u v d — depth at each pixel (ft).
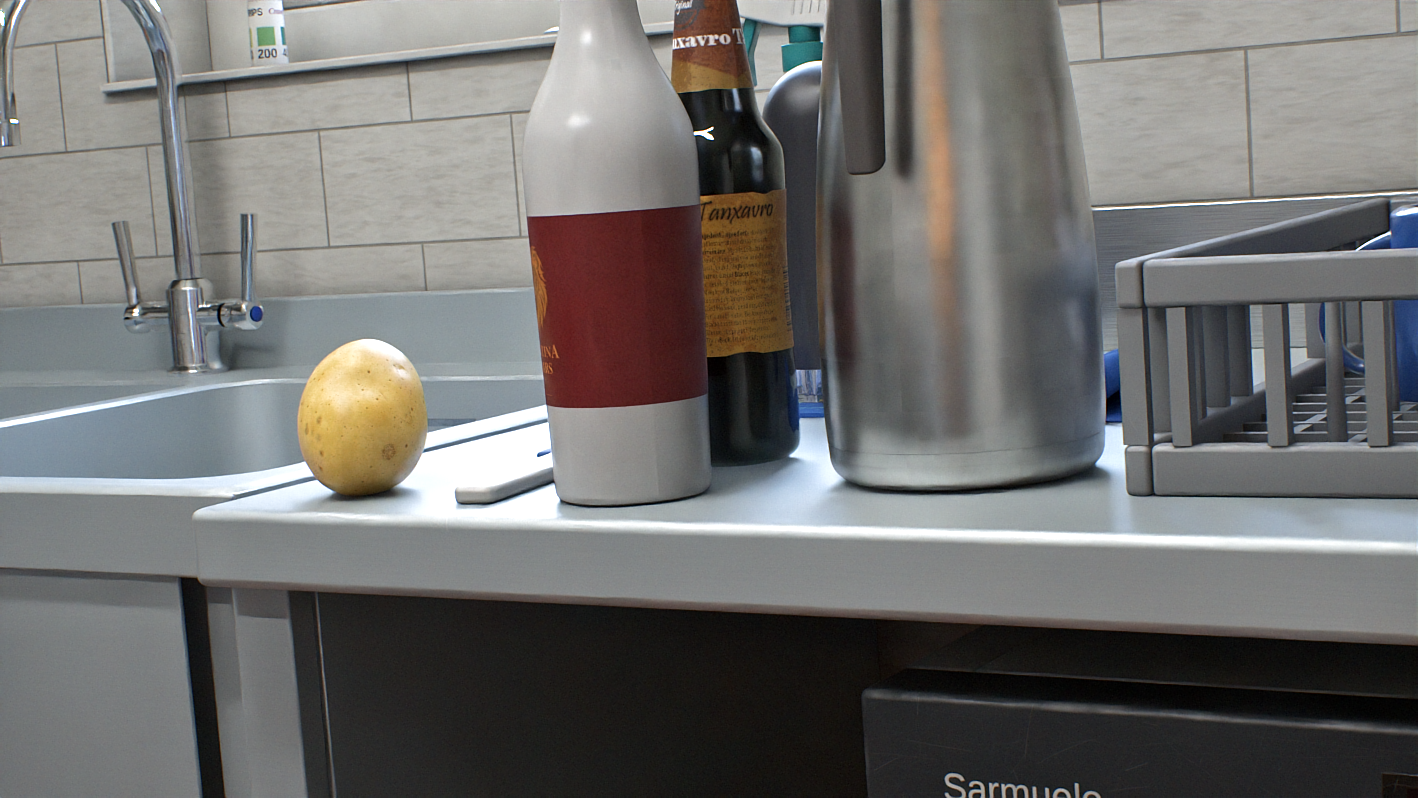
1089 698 3.103
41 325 6.892
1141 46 5.058
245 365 6.487
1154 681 3.177
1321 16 4.845
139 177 6.676
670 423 3.387
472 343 6.059
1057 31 3.308
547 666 4.368
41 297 6.953
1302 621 2.768
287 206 6.398
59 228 6.874
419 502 3.598
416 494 3.689
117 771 4.161
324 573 3.573
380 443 3.641
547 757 4.367
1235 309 3.578
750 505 3.322
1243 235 3.570
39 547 4.160
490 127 6.001
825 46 3.366
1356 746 2.885
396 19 6.647
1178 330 3.083
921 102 3.220
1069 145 3.293
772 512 3.244
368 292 6.289
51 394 6.508
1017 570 2.955
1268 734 2.943
